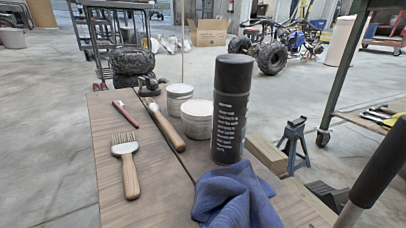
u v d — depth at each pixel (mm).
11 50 3309
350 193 473
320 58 3599
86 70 2656
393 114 1228
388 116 1218
